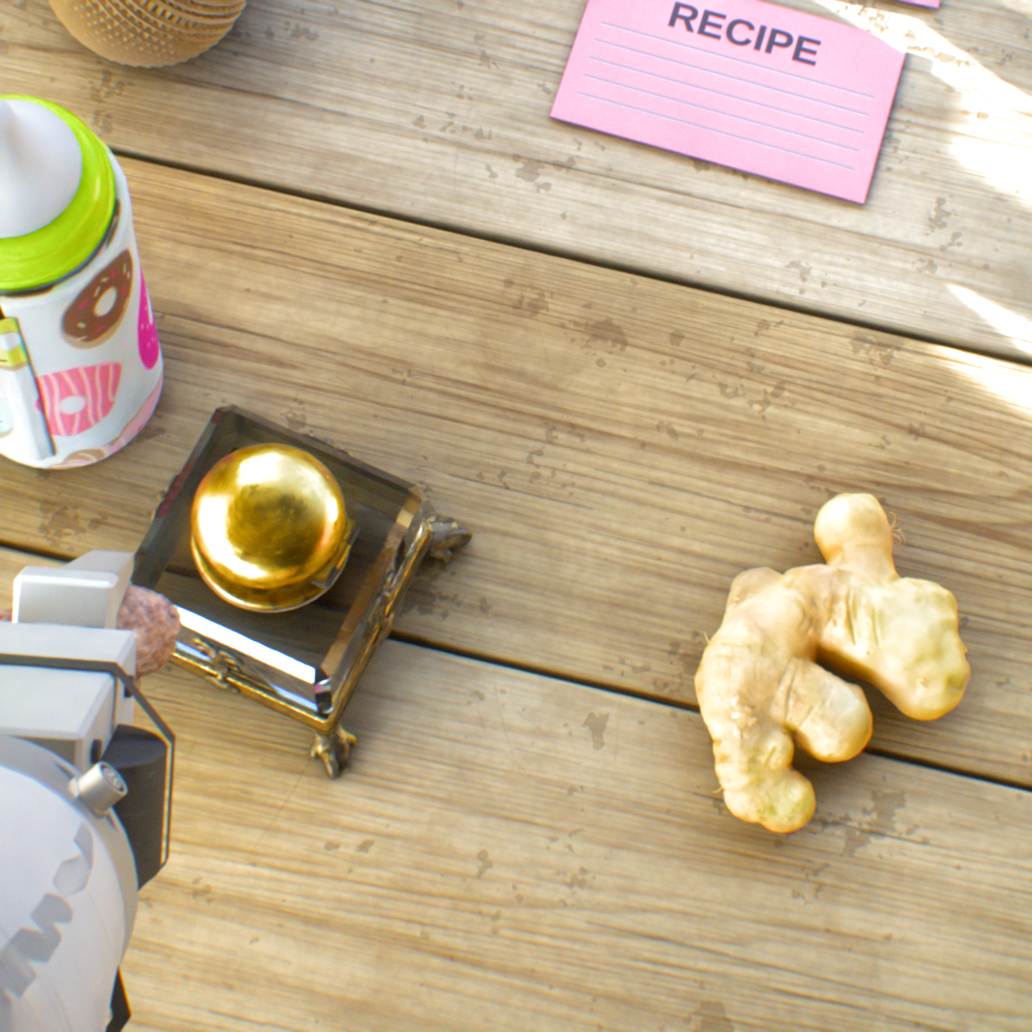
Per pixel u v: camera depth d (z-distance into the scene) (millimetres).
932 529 1066
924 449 1079
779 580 1026
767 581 1030
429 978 987
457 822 1010
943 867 1012
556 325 1092
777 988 991
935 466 1076
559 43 1143
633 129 1125
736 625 1010
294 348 1082
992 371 1094
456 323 1090
